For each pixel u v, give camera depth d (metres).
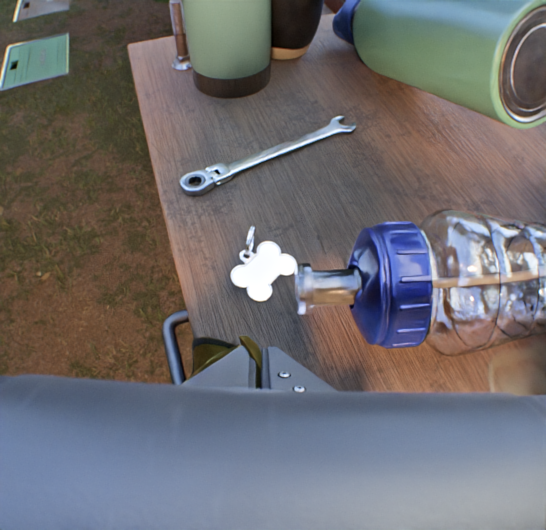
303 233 0.308
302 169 0.345
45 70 1.976
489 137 0.375
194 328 0.265
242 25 0.349
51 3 2.474
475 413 0.055
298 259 0.295
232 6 0.334
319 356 0.255
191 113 0.389
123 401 0.054
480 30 0.269
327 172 0.344
